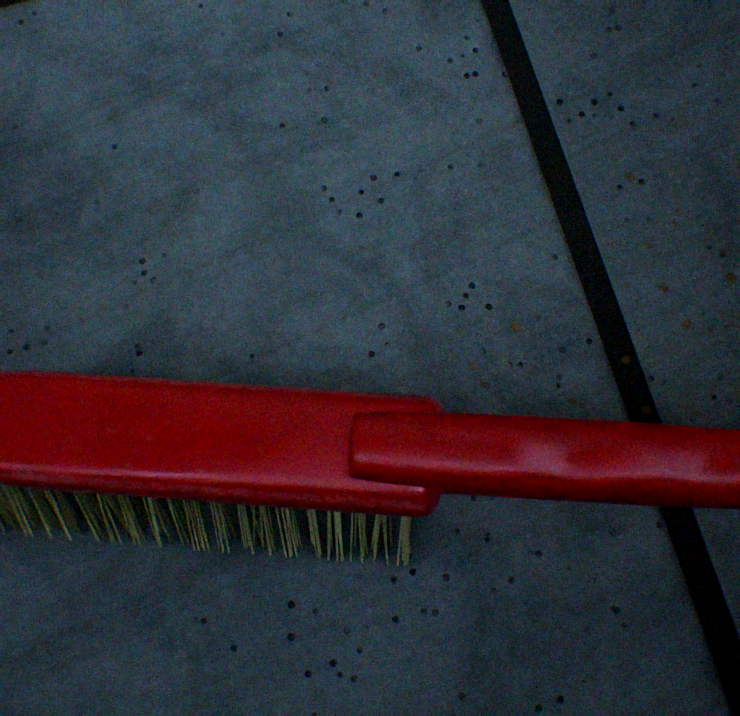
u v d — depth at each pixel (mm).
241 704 370
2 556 388
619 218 416
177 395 338
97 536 382
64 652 378
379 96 434
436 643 373
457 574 379
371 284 411
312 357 404
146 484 332
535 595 376
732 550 378
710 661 368
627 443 314
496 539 382
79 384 341
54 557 387
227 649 375
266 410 334
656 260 410
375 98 434
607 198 418
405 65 438
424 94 433
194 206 424
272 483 328
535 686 367
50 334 411
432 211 419
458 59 437
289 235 419
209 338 408
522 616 374
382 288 411
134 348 408
